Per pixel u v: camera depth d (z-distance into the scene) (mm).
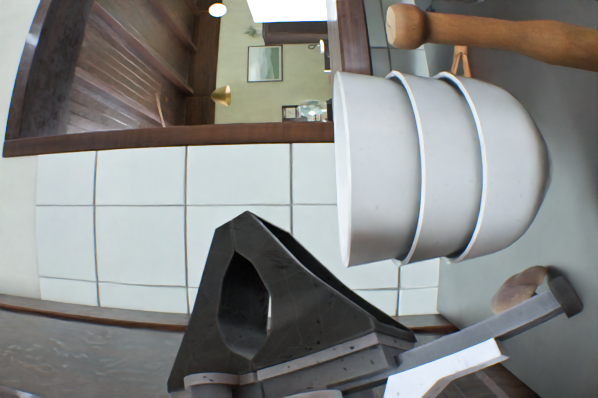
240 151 616
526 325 83
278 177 610
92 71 3776
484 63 375
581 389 188
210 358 129
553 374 230
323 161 606
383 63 605
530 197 189
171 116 6325
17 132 650
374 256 221
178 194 621
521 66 295
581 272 223
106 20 3785
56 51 729
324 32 6411
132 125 4901
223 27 7028
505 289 273
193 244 616
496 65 346
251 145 616
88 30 3539
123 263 624
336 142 323
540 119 279
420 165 191
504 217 192
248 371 115
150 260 620
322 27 6422
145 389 308
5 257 650
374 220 196
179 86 6495
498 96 197
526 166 183
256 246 149
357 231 199
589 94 205
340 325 106
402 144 189
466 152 186
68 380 305
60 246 635
